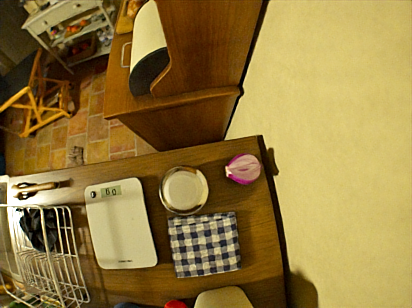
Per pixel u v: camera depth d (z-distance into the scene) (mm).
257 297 309
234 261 325
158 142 885
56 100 1489
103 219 347
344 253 161
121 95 504
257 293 312
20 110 1472
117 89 511
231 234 345
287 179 329
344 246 163
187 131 805
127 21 589
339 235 176
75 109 1448
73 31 1127
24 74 848
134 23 501
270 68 316
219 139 1055
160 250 346
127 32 592
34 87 1557
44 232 235
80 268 301
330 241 194
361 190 142
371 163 127
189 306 303
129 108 491
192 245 338
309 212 254
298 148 273
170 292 314
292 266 321
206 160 407
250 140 421
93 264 326
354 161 151
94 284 308
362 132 136
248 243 351
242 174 346
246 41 336
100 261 315
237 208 375
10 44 1168
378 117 113
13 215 342
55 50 1738
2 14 841
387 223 101
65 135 1371
